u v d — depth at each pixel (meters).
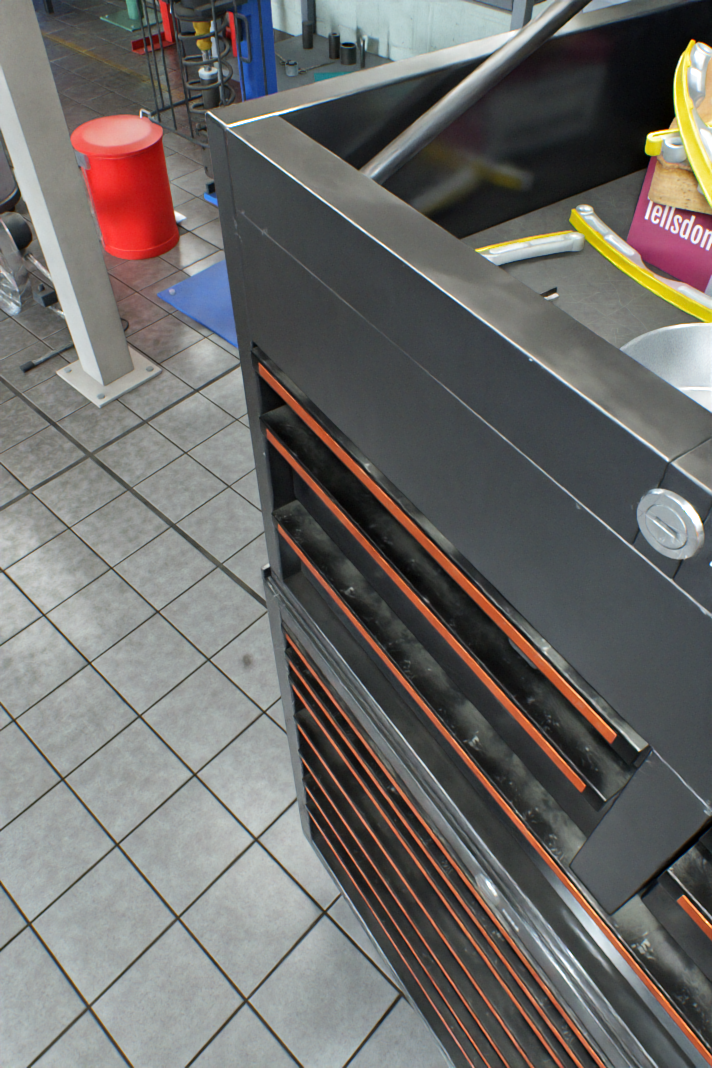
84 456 2.233
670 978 0.427
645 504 0.265
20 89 1.762
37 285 2.663
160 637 1.840
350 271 0.366
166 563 1.983
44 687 1.753
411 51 3.700
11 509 2.099
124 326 2.637
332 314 0.401
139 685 1.758
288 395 0.494
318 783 0.989
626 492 0.273
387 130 0.471
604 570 0.304
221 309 2.683
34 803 1.584
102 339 2.307
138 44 4.270
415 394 0.366
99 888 1.478
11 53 1.708
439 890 0.714
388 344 0.367
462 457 0.356
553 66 0.515
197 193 3.240
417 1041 1.323
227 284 2.782
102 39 4.398
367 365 0.394
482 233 0.573
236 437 2.286
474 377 0.320
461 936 0.778
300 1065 1.301
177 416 2.344
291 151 0.392
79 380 2.432
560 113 0.546
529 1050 0.717
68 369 2.456
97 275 2.175
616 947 0.446
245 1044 1.319
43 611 1.887
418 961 1.029
